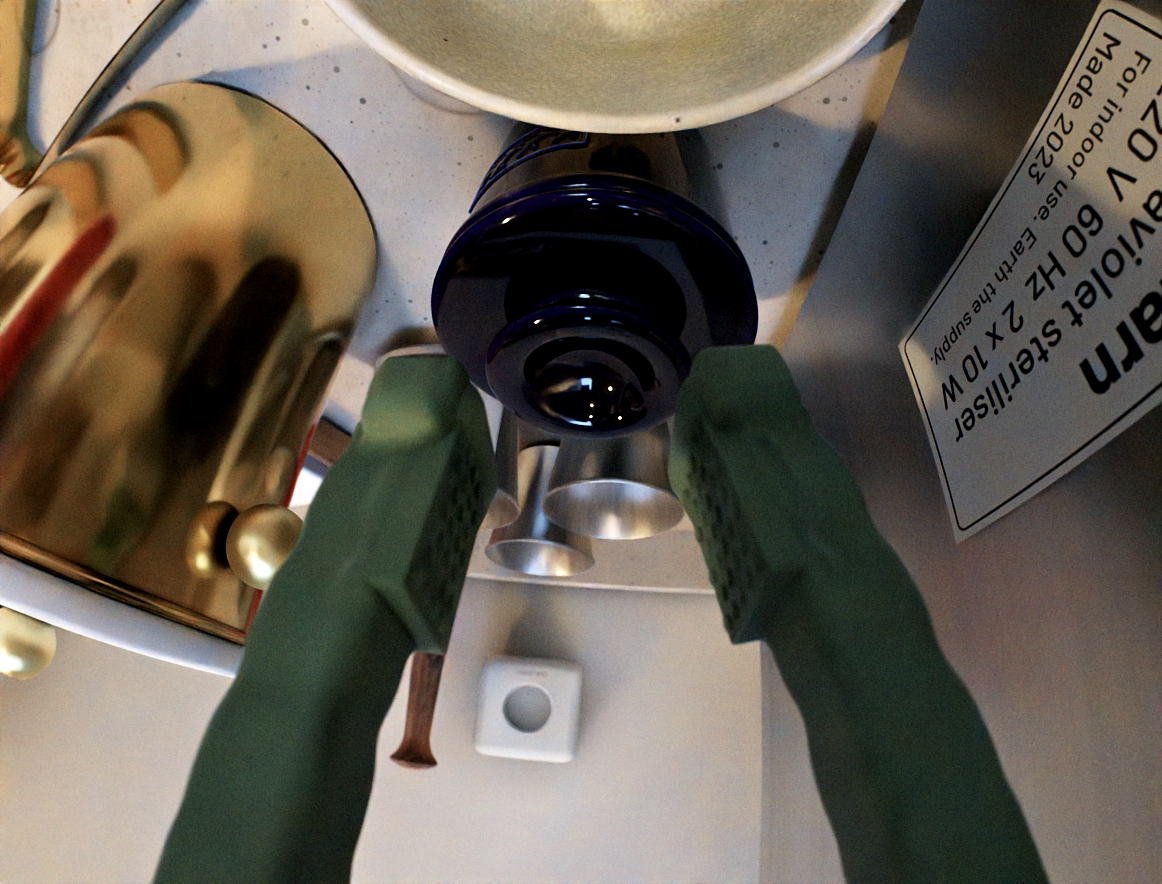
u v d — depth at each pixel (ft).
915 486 0.386
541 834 1.170
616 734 1.314
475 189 0.610
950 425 0.339
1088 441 0.205
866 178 0.463
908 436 0.401
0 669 0.298
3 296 0.250
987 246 0.287
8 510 0.225
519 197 0.360
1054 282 0.226
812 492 0.219
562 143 0.407
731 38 0.312
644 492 0.951
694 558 1.528
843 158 0.519
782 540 0.196
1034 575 0.241
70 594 0.242
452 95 0.281
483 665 1.294
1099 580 0.190
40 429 0.254
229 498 0.410
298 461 0.559
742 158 0.543
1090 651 0.187
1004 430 0.277
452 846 1.142
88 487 0.279
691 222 0.352
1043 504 0.240
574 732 1.208
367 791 0.171
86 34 0.344
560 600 1.512
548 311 0.371
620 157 0.382
